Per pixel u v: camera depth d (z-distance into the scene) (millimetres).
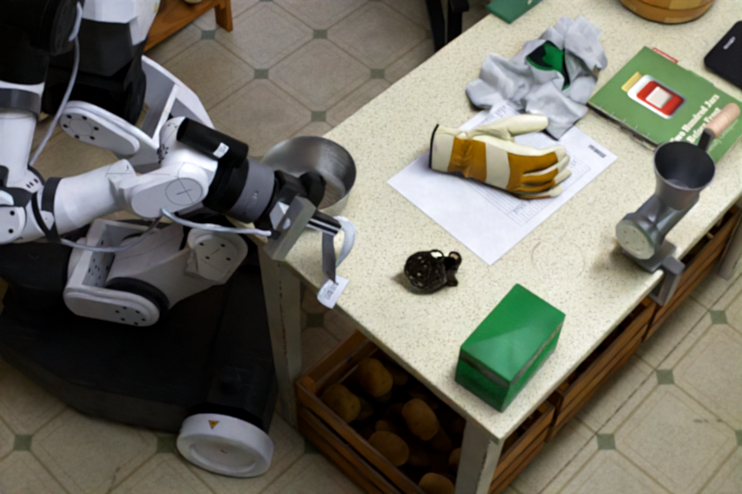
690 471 2366
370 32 3162
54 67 1730
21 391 2454
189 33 3150
